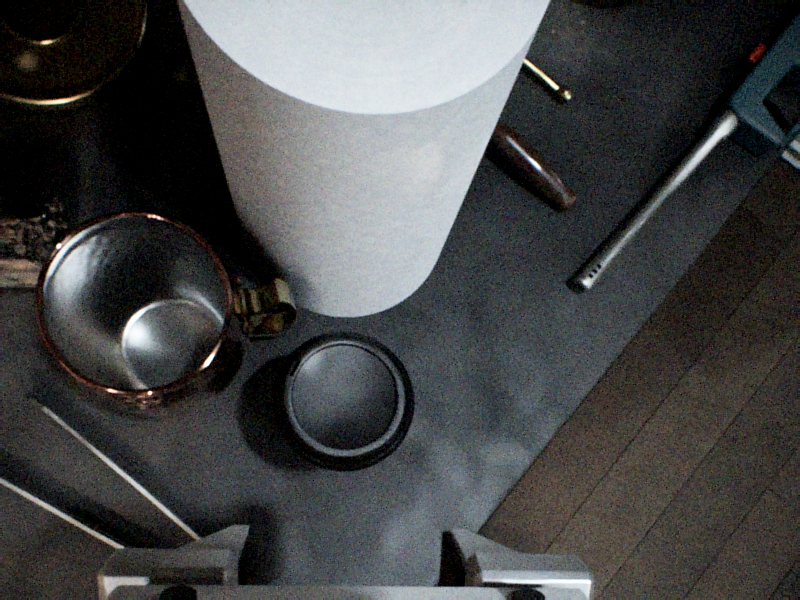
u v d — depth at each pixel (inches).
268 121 10.06
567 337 18.83
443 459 18.23
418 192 11.89
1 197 16.41
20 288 17.44
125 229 15.08
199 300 17.73
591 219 19.14
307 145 10.24
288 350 18.02
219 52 9.27
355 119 9.40
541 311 18.81
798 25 19.24
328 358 13.88
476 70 9.47
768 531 56.52
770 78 19.04
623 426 55.92
